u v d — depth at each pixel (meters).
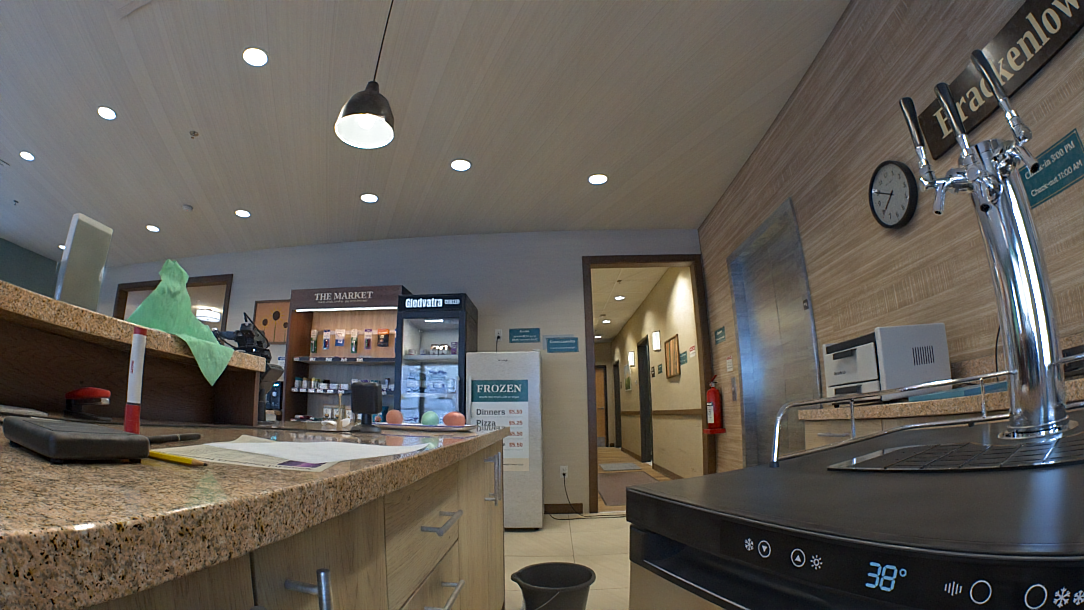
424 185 3.513
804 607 0.210
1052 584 0.064
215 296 6.689
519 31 1.969
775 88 2.240
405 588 0.585
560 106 2.569
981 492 0.172
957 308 1.165
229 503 0.223
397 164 3.177
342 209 3.861
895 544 0.150
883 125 1.497
